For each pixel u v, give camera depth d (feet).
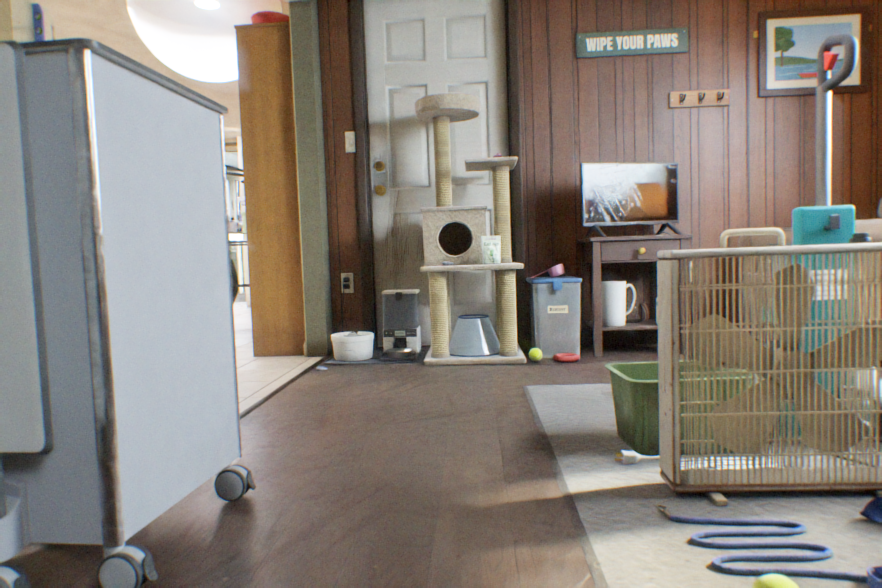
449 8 11.083
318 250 10.762
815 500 4.001
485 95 11.191
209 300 4.096
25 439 2.768
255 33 10.739
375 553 3.534
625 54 10.666
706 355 4.024
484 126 11.217
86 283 3.020
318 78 10.879
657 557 3.335
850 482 4.040
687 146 10.760
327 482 4.692
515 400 7.106
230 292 4.387
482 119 11.200
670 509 3.942
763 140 10.682
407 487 4.532
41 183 3.033
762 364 4.102
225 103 19.434
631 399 4.982
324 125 11.091
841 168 10.640
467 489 4.452
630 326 9.866
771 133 10.667
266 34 10.730
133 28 13.074
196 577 3.334
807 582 3.036
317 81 10.800
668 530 3.650
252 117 10.838
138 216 3.344
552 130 10.871
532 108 10.879
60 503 3.139
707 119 10.711
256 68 10.778
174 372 3.653
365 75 11.134
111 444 3.069
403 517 4.010
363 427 6.192
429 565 3.374
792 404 5.079
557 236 10.987
